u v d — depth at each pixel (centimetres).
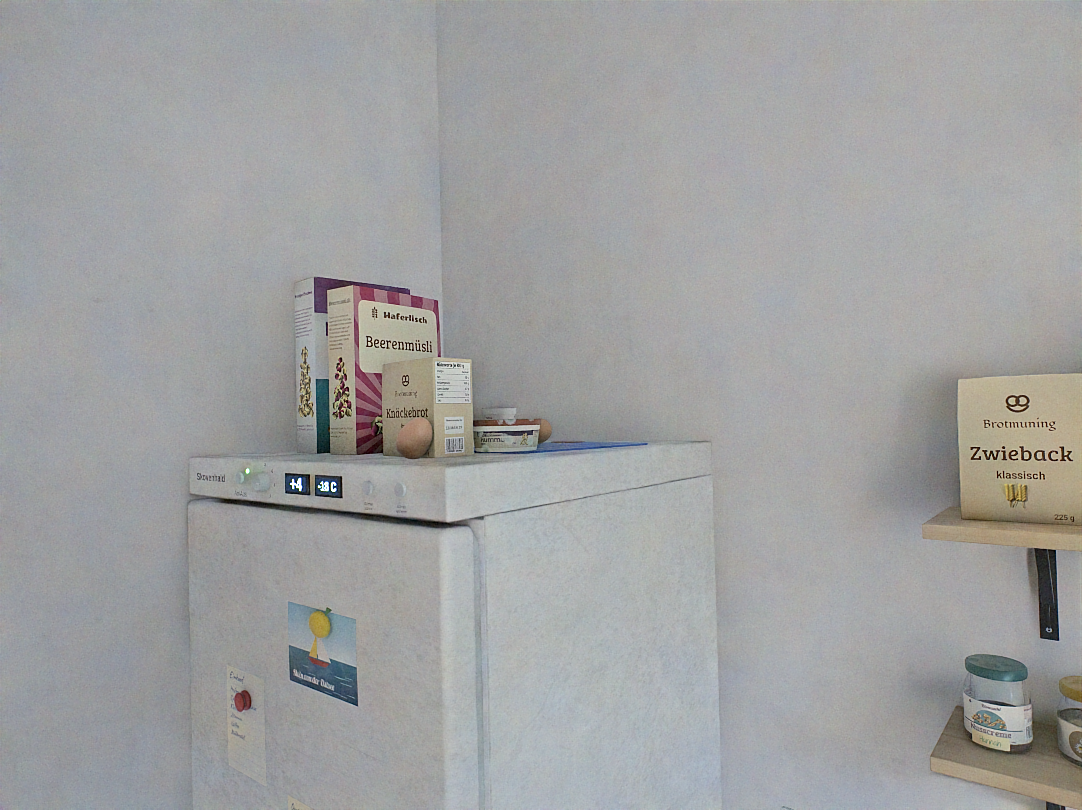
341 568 87.2
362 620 84.5
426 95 176.0
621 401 144.6
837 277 117.8
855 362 116.1
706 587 123.4
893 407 112.5
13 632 107.0
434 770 76.6
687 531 118.5
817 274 119.9
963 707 106.0
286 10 146.3
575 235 151.9
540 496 88.5
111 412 118.4
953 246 107.2
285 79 145.6
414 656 78.6
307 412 117.1
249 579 101.0
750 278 127.3
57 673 111.3
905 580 111.4
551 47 155.9
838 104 117.7
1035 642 100.8
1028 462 90.5
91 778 114.5
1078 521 87.6
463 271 173.4
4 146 108.0
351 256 157.1
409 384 97.8
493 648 81.0
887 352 113.0
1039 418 89.9
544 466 89.3
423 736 77.7
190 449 128.4
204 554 109.5
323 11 153.3
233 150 136.5
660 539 111.4
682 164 135.8
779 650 124.1
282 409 142.9
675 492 115.7
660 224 138.8
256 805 99.9
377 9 164.8
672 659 113.3
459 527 78.4
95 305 117.0
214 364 132.3
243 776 102.2
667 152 137.8
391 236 166.0
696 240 134.0
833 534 118.3
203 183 131.7
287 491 95.3
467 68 172.3
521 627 84.9
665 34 138.1
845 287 117.0
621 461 103.3
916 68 110.3
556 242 155.1
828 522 118.8
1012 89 102.4
